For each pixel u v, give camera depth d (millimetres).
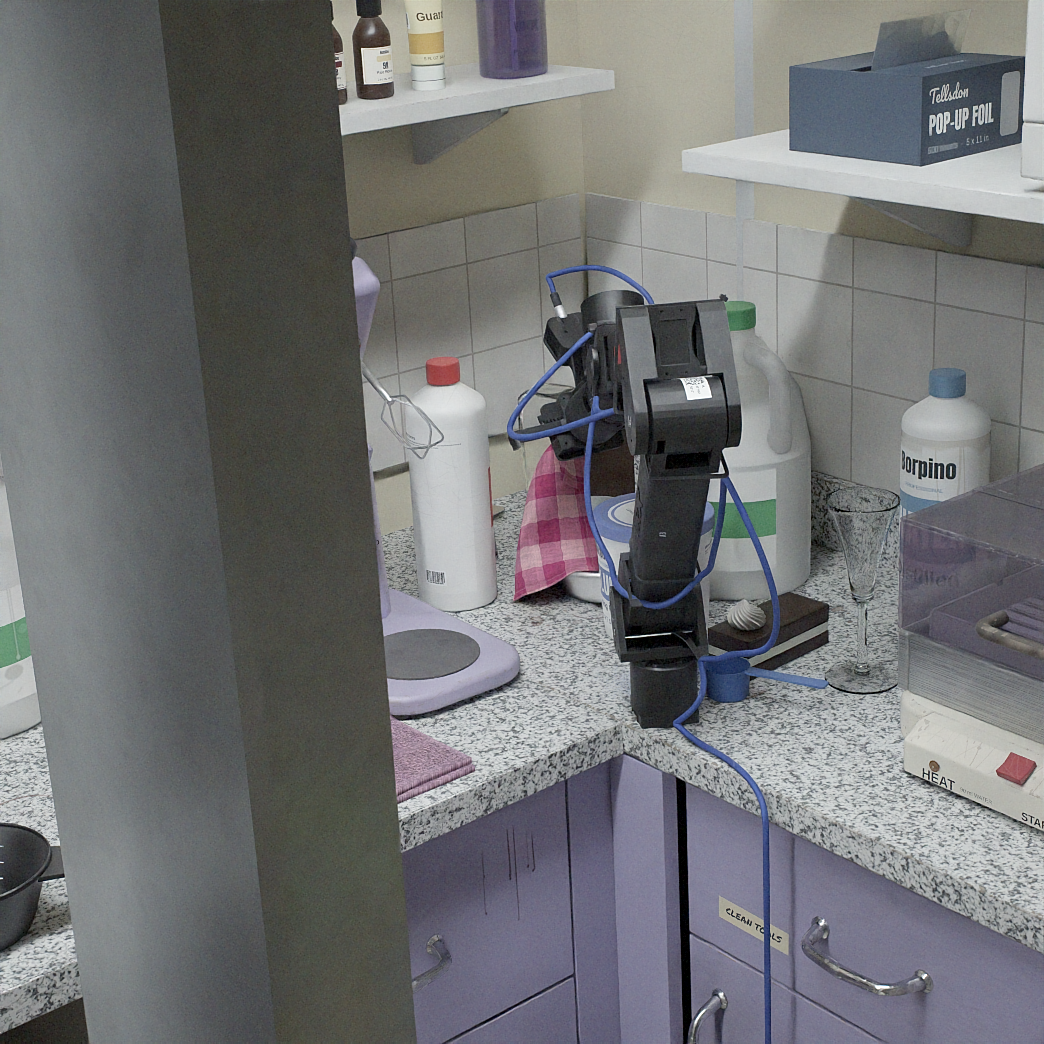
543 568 1991
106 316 140
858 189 1622
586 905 1804
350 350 181
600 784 1776
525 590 1993
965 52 1832
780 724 1722
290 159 172
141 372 138
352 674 190
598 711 1768
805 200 2038
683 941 2162
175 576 143
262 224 171
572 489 2011
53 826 1614
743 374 1953
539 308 2297
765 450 1943
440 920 1685
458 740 1725
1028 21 1458
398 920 203
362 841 197
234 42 165
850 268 2002
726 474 1532
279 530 181
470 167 2191
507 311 2266
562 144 2271
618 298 1824
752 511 1952
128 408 142
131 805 160
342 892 197
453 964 1708
